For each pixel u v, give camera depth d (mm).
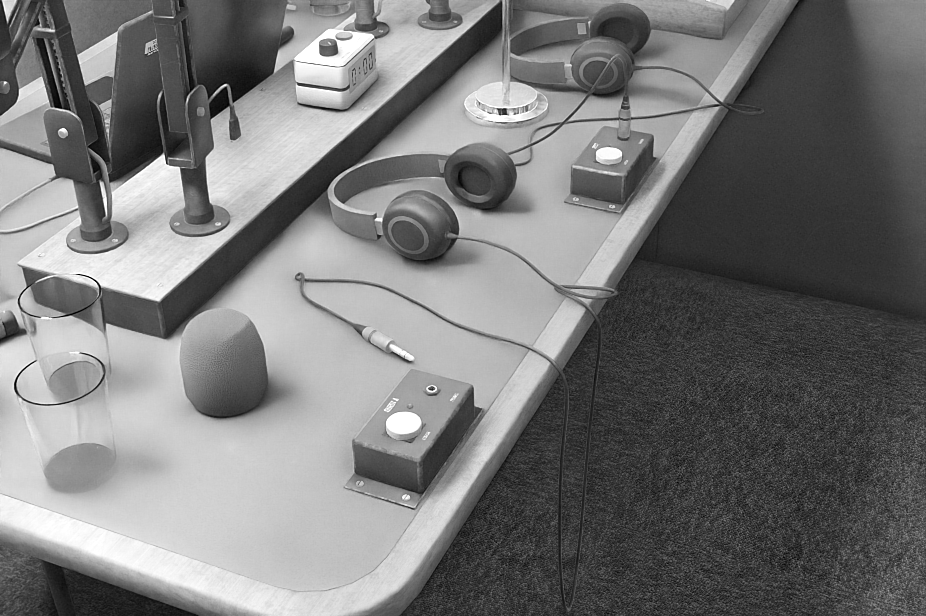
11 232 1475
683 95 1748
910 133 2407
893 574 2031
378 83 1676
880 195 2494
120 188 1457
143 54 1484
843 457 2259
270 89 1666
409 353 1276
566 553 2080
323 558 1048
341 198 1513
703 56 1853
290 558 1049
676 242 2737
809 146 2502
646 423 2344
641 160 1532
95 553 1059
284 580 1029
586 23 1863
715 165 2606
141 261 1329
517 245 1439
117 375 1254
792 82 2449
